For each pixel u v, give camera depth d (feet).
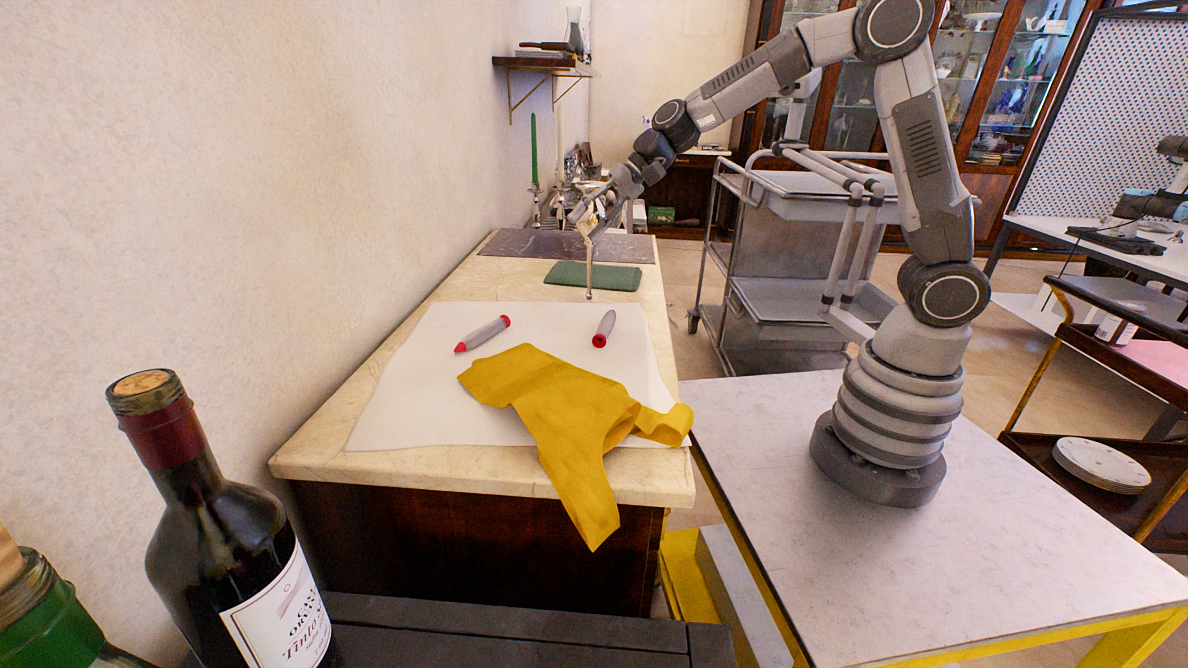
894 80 1.861
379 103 2.429
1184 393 3.386
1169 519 4.078
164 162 1.320
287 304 1.841
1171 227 8.249
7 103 0.980
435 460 1.744
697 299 8.533
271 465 1.719
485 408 2.031
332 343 2.146
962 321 2.097
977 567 2.121
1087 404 7.305
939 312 2.106
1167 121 7.918
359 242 2.318
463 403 2.058
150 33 1.261
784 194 4.705
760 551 2.159
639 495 1.666
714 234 14.545
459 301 3.014
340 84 2.095
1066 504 2.471
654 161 2.092
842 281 6.569
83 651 0.570
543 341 2.580
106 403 1.205
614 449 1.828
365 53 2.276
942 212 1.973
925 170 1.948
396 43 2.567
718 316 8.144
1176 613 2.066
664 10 13.077
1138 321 3.458
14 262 1.006
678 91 13.977
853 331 2.839
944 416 2.221
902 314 2.318
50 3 1.043
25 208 1.020
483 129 4.180
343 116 2.130
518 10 5.176
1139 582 2.079
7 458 1.014
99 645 0.593
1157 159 8.191
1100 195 8.516
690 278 11.673
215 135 1.477
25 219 1.021
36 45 1.022
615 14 13.195
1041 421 6.877
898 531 2.283
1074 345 4.222
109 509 1.227
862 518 2.347
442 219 3.358
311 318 1.989
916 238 2.056
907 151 1.942
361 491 1.846
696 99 2.168
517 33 5.190
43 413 1.073
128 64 1.211
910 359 2.218
